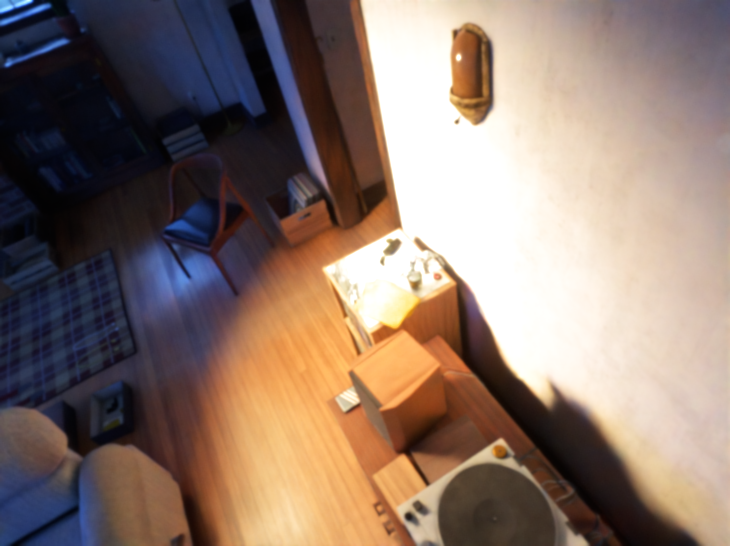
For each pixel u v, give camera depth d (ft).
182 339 9.980
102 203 14.406
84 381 9.754
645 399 4.079
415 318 6.262
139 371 9.632
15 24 12.380
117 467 6.040
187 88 15.282
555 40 3.084
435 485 4.365
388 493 4.933
